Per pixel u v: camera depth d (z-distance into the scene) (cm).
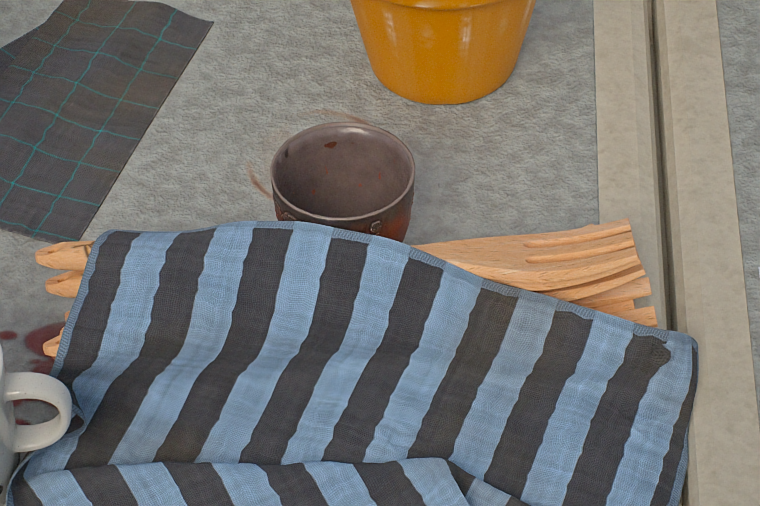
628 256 85.0
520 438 86.2
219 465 84.4
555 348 86.9
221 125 102.8
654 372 87.6
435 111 103.3
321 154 93.6
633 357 86.9
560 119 102.6
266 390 89.0
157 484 84.1
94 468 84.7
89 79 104.9
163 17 108.6
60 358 83.8
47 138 101.6
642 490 84.5
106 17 109.1
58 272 95.0
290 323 86.5
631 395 88.2
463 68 100.4
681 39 107.5
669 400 88.0
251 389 89.0
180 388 88.6
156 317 84.9
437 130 102.2
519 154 100.7
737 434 87.0
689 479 86.5
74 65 105.5
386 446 86.0
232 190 99.1
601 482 84.5
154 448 86.7
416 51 99.3
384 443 86.2
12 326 92.5
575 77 105.1
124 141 101.8
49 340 85.0
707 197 98.2
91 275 86.8
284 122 102.8
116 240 88.3
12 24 109.4
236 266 86.9
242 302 86.0
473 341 87.6
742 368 89.8
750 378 89.4
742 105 103.2
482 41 98.8
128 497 84.0
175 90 104.9
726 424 87.4
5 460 83.0
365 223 88.1
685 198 98.5
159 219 97.6
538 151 100.8
